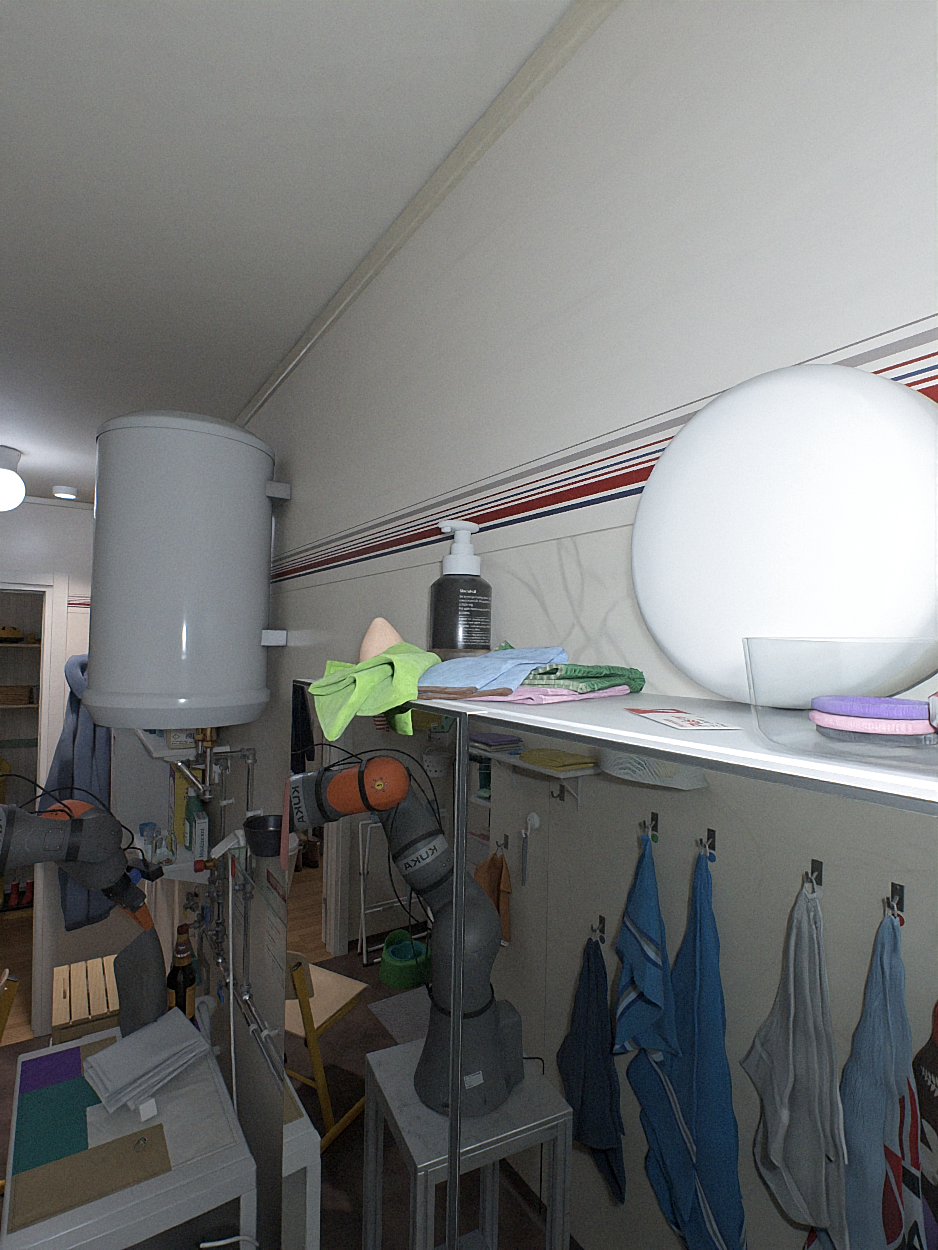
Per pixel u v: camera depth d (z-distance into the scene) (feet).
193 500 3.791
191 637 3.777
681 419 1.584
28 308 3.795
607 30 1.847
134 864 4.706
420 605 2.715
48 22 1.982
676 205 1.614
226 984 4.999
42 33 2.020
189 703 3.741
